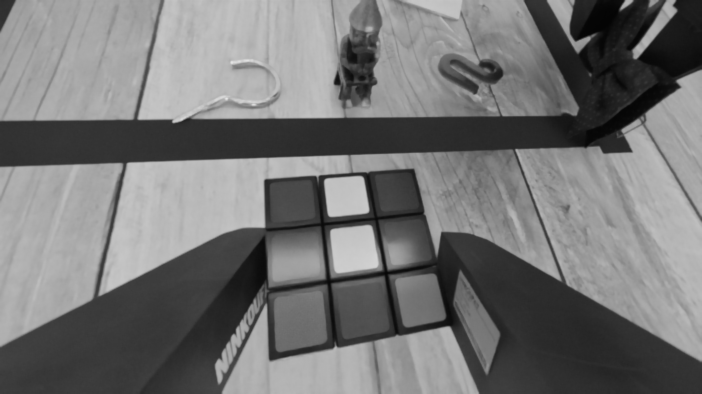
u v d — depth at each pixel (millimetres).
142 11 181
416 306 80
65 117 145
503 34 230
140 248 126
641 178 191
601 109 176
